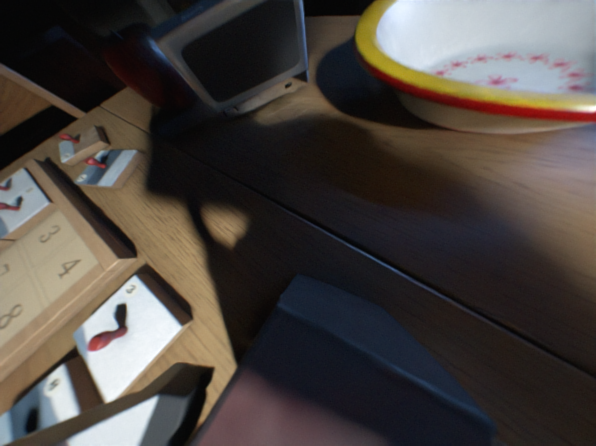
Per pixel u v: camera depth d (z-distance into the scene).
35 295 0.113
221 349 0.081
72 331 0.102
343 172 0.107
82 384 0.084
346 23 0.186
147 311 0.088
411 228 0.085
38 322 0.096
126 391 0.080
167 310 0.086
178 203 0.127
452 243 0.079
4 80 0.307
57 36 0.701
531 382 0.057
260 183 0.118
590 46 0.098
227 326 0.085
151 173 0.148
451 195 0.088
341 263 0.085
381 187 0.098
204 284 0.096
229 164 0.132
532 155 0.088
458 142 0.099
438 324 0.068
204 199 0.123
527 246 0.073
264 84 0.132
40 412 0.079
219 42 0.100
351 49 0.163
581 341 0.059
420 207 0.089
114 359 0.081
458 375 0.062
